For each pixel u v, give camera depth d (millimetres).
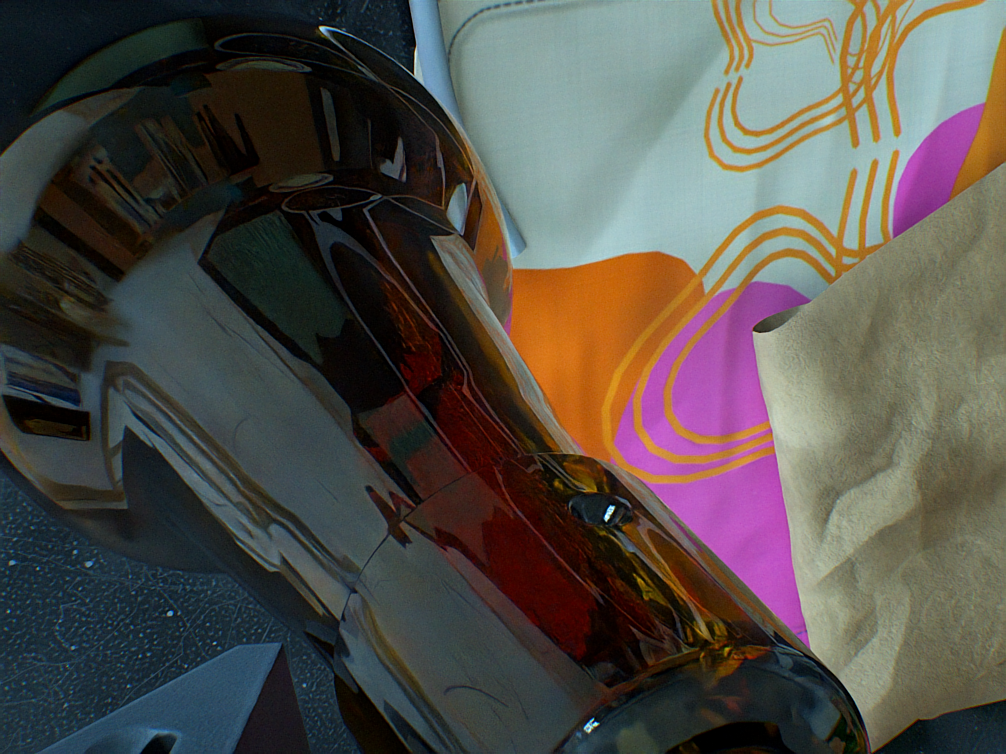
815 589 451
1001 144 436
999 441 451
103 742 128
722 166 401
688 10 382
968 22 417
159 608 380
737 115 398
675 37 383
